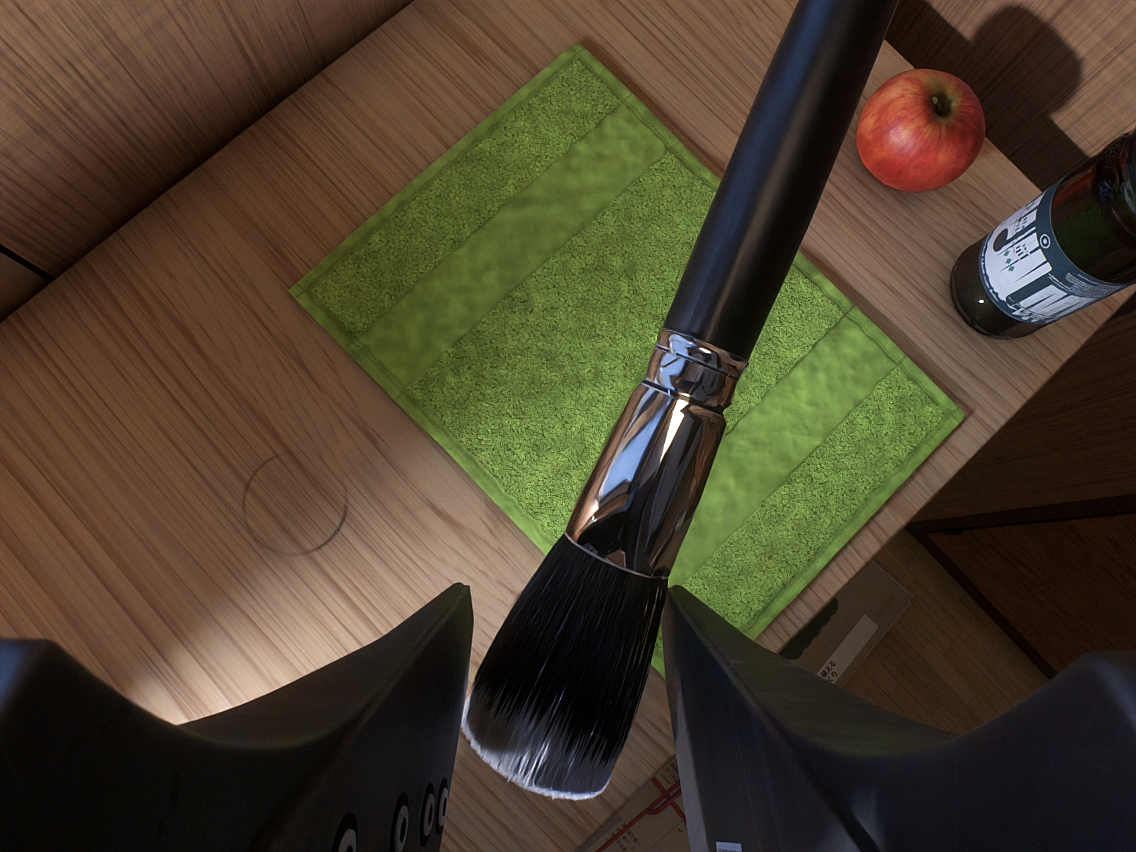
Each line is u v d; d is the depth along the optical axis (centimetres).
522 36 50.4
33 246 44.4
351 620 44.3
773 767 7.6
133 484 45.1
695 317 12.6
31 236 43.7
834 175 49.6
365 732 7.8
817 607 45.3
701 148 49.6
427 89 49.6
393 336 46.6
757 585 45.0
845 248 48.9
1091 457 74.1
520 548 45.3
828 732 7.2
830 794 6.4
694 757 11.6
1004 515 94.2
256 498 45.2
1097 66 47.8
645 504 12.7
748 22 51.1
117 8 36.6
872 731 7.2
